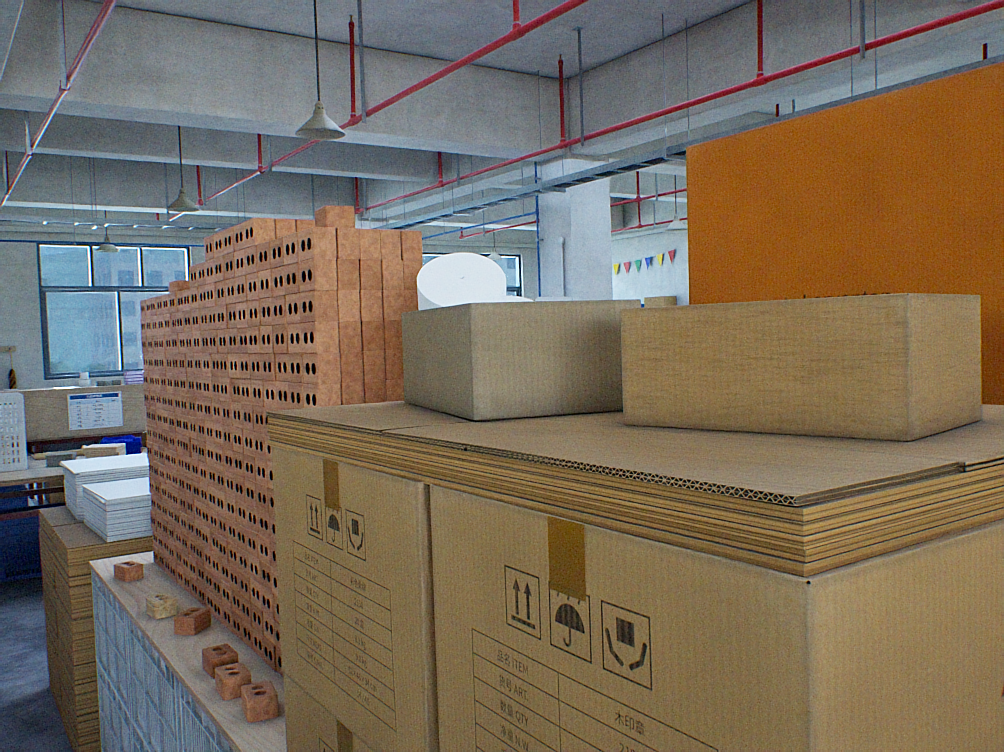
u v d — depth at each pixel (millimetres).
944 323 797
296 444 1213
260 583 1764
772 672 542
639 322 926
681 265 13887
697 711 597
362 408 1292
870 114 1307
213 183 11135
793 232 1436
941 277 1227
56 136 8080
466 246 15302
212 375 1979
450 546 867
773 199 1467
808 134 1401
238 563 1883
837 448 722
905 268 1273
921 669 583
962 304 833
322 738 1196
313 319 1446
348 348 1471
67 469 3801
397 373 1522
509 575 781
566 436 860
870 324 757
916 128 1247
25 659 4276
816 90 6340
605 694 677
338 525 1093
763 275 1494
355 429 1046
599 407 1096
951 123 1205
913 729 580
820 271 1396
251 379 1741
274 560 1683
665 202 14107
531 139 8080
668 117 7188
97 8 6035
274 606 1701
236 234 1777
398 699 976
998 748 643
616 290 15208
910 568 574
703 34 6827
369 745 1050
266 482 1697
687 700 605
